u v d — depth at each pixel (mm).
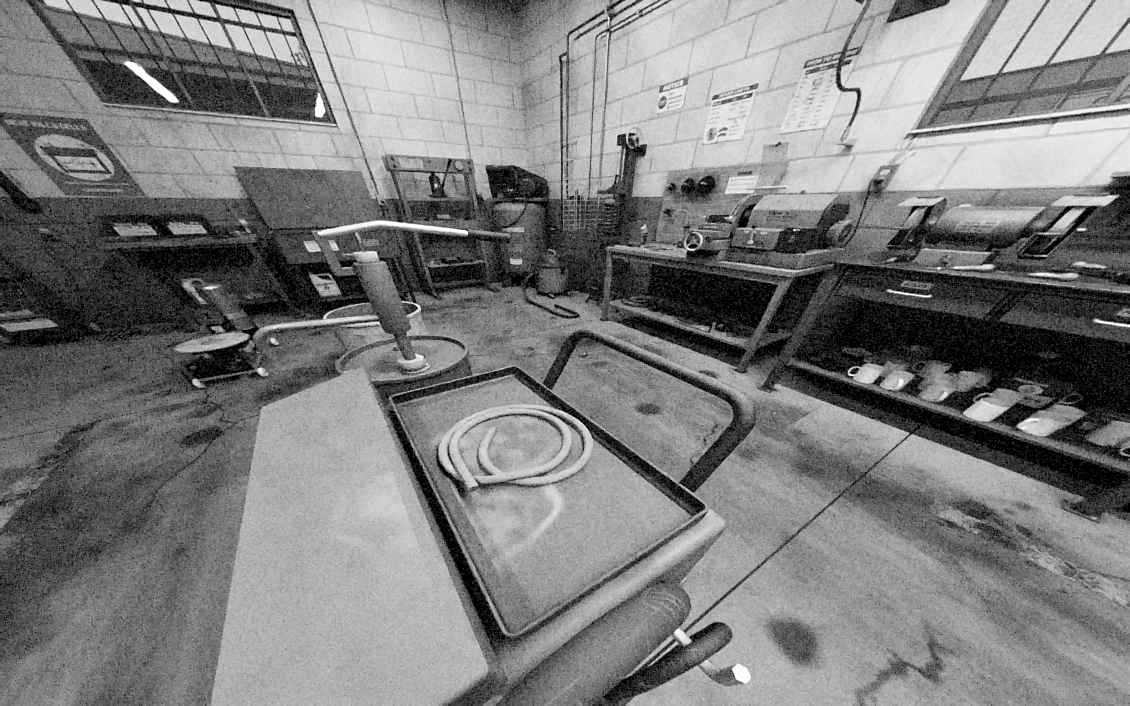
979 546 1023
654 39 2164
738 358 2273
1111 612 857
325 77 2647
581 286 3977
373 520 260
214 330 2102
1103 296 930
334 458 331
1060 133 1203
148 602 886
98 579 941
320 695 176
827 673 748
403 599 207
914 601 882
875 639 806
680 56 2085
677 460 1370
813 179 1818
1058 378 1287
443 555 236
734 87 1927
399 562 227
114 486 1252
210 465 1352
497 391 576
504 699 88
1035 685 728
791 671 751
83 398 1825
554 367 614
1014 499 1185
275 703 177
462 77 3069
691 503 352
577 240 3670
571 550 311
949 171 1439
